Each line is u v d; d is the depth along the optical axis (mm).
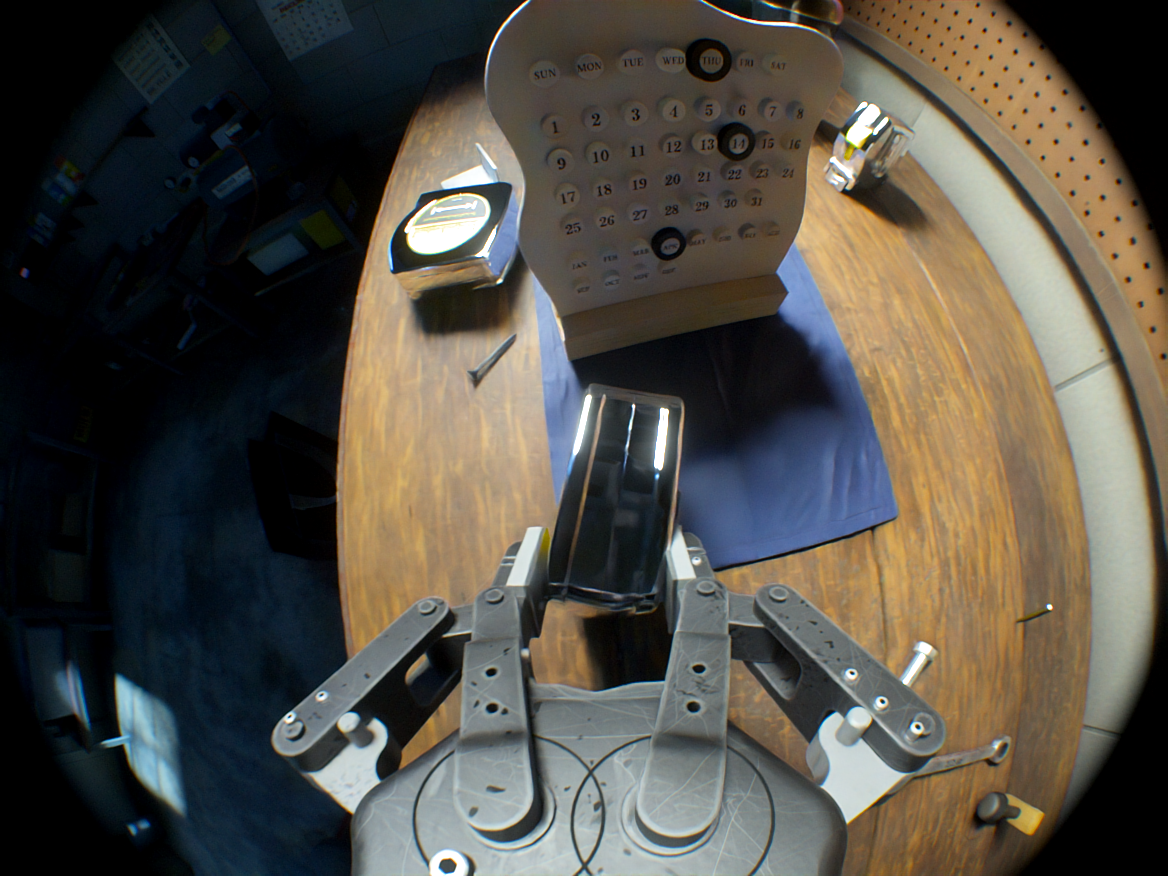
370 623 200
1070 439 176
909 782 132
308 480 841
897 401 208
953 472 189
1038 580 153
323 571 1112
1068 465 170
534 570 110
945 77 166
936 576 173
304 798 853
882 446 201
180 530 1217
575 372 230
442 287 230
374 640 78
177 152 739
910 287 231
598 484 119
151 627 1087
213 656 1038
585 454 123
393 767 56
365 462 229
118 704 937
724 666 60
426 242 218
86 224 662
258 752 911
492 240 210
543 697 65
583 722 58
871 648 169
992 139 155
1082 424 158
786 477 201
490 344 243
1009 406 195
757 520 196
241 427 1317
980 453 189
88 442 1232
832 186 268
